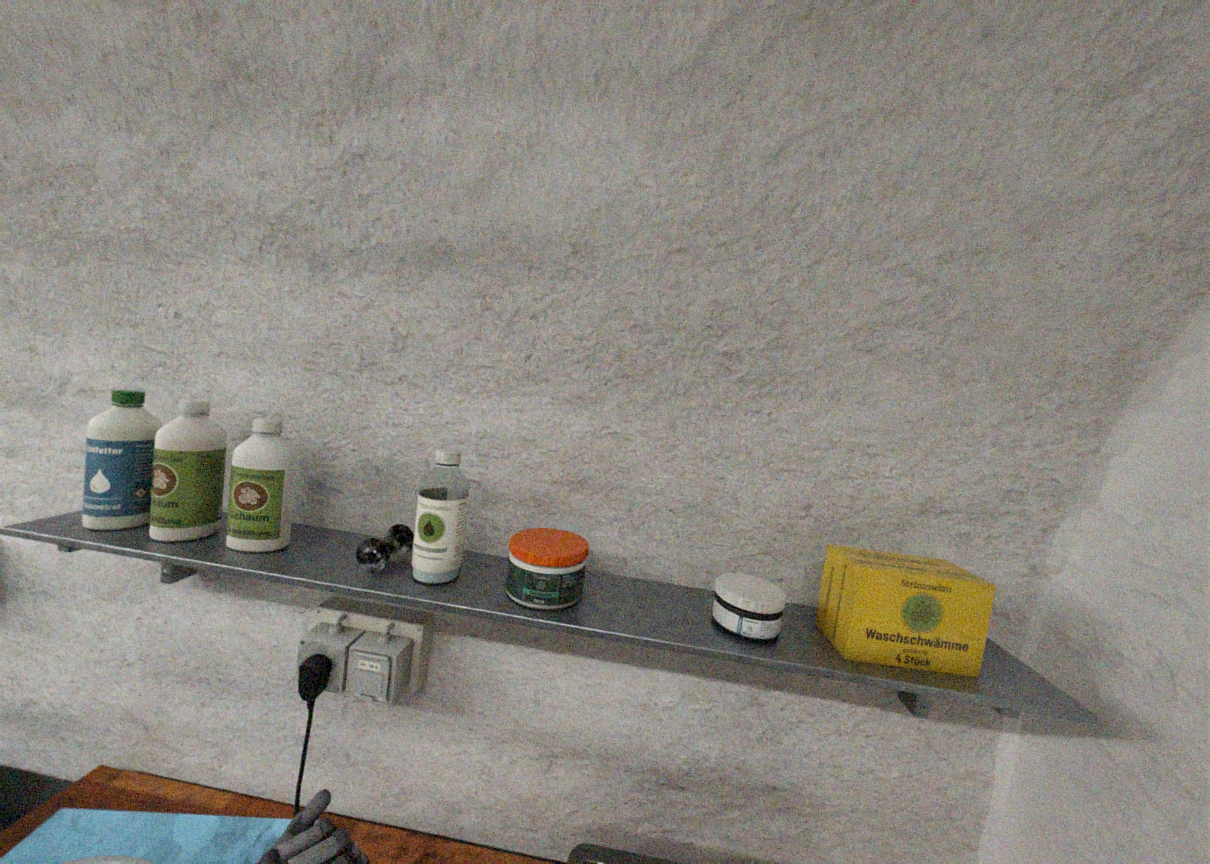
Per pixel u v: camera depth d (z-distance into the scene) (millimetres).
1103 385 591
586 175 533
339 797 834
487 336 676
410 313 675
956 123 463
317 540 712
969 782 723
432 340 690
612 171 527
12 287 755
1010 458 644
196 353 762
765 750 747
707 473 708
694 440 696
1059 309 555
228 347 745
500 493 760
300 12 470
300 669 702
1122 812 567
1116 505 616
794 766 745
